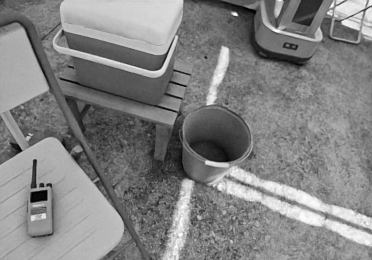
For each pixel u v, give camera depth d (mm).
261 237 1145
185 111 1490
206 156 1302
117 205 834
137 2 852
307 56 1784
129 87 1006
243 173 1315
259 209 1219
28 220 585
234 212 1194
